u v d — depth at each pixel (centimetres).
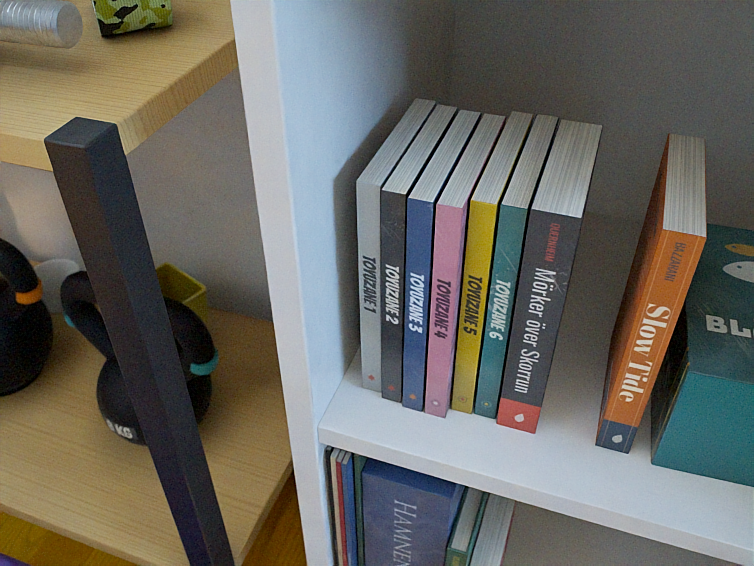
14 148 39.0
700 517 42.5
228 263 97.2
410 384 47.9
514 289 41.1
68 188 39.4
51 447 80.6
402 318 44.7
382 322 45.5
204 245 96.7
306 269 40.3
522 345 43.1
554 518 81.5
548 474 45.2
